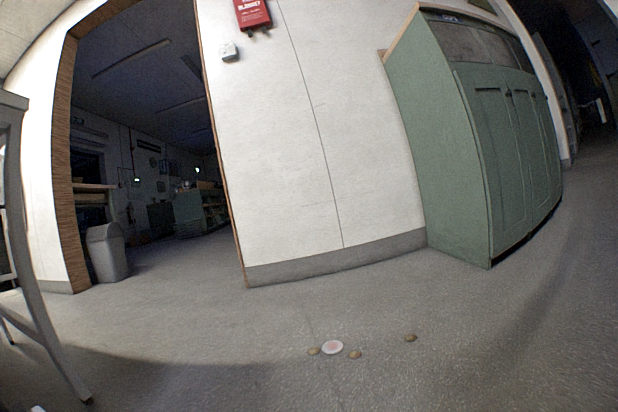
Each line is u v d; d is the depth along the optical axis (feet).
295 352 1.742
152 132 20.243
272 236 3.649
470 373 0.696
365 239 3.448
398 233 3.372
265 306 2.845
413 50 2.428
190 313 2.972
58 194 4.538
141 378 1.505
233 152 3.765
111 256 5.280
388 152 3.425
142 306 3.413
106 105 13.110
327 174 3.556
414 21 2.112
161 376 1.561
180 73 12.445
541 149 1.543
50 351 0.938
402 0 3.374
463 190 2.192
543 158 1.533
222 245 8.757
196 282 4.476
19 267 0.969
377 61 3.464
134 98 13.557
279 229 3.637
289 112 3.657
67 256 4.413
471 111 1.778
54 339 1.017
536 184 1.562
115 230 5.618
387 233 3.399
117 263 5.428
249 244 3.696
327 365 1.465
